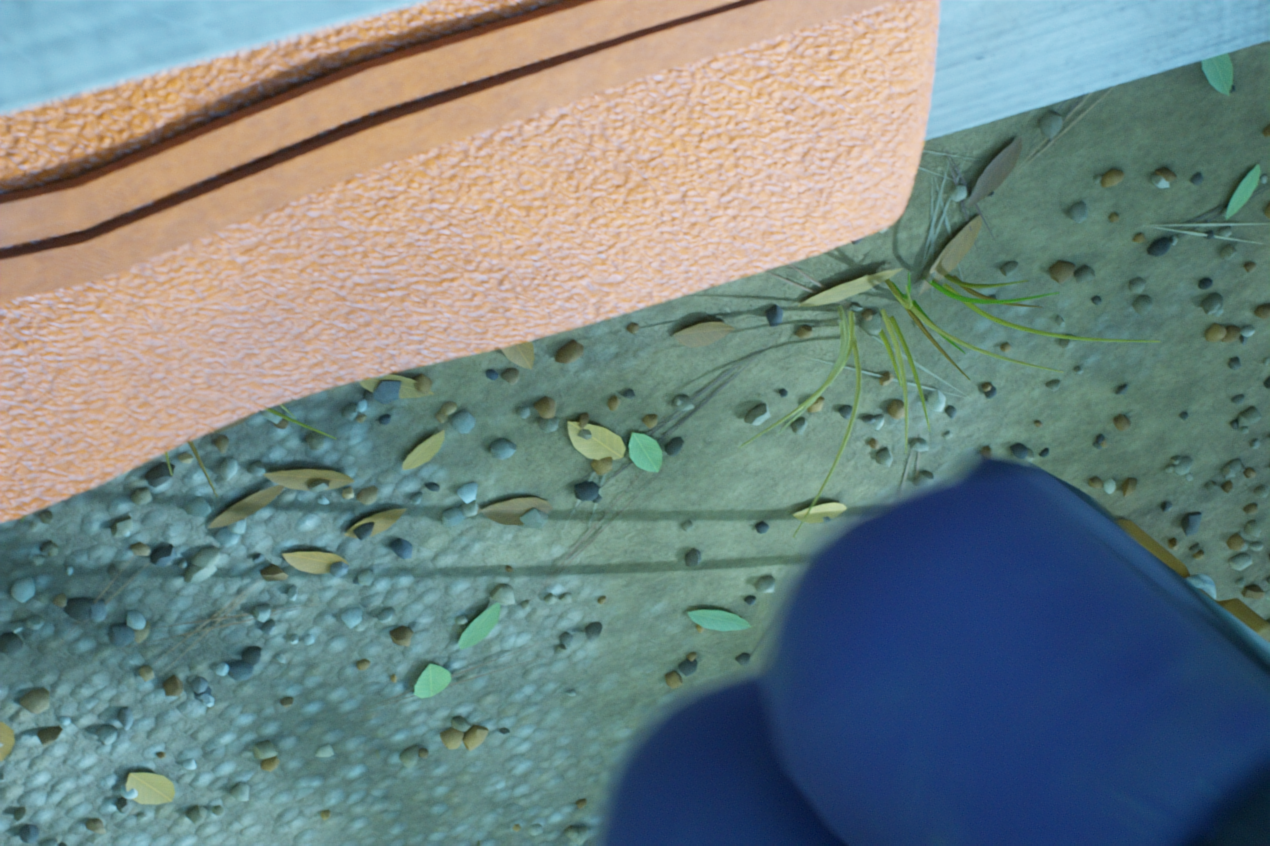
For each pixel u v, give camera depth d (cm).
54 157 68.1
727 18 73.5
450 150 73.4
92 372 73.8
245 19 31.2
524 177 74.9
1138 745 11.8
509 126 73.6
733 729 13.8
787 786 13.6
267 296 74.5
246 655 175.4
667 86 74.9
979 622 12.1
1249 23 91.1
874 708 12.2
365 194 73.2
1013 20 87.0
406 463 168.9
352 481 168.3
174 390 76.1
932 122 88.8
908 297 166.2
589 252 77.7
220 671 175.4
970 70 87.8
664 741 13.9
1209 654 12.1
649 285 79.5
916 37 76.8
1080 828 11.8
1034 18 87.3
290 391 78.4
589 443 173.8
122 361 74.0
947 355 174.8
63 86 30.9
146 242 70.5
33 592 163.8
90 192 68.7
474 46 71.0
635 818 13.8
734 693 14.0
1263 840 11.6
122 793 180.2
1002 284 174.4
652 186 77.0
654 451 176.5
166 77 68.3
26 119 67.3
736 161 77.5
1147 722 11.8
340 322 76.6
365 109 71.1
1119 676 11.9
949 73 87.6
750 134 77.1
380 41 70.3
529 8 71.2
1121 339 175.4
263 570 170.9
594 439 173.8
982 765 12.0
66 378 73.6
